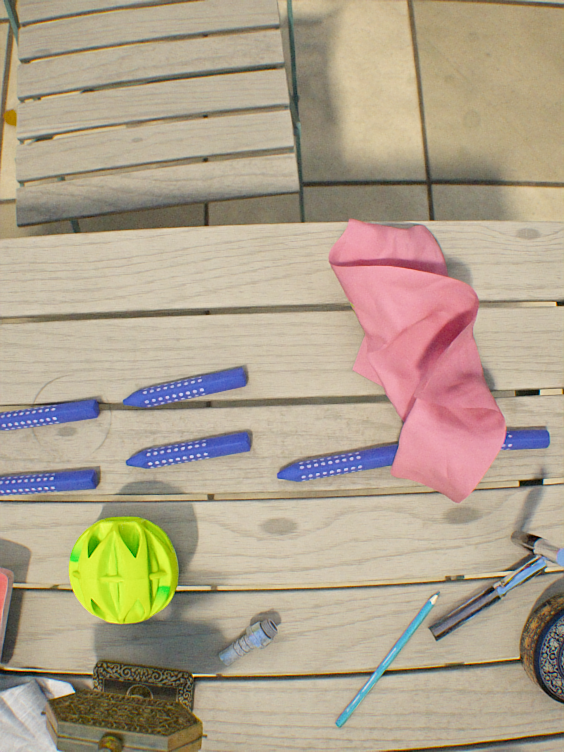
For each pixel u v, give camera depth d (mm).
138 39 812
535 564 483
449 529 498
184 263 518
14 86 1295
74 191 790
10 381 510
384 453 491
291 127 797
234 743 482
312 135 1278
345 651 489
